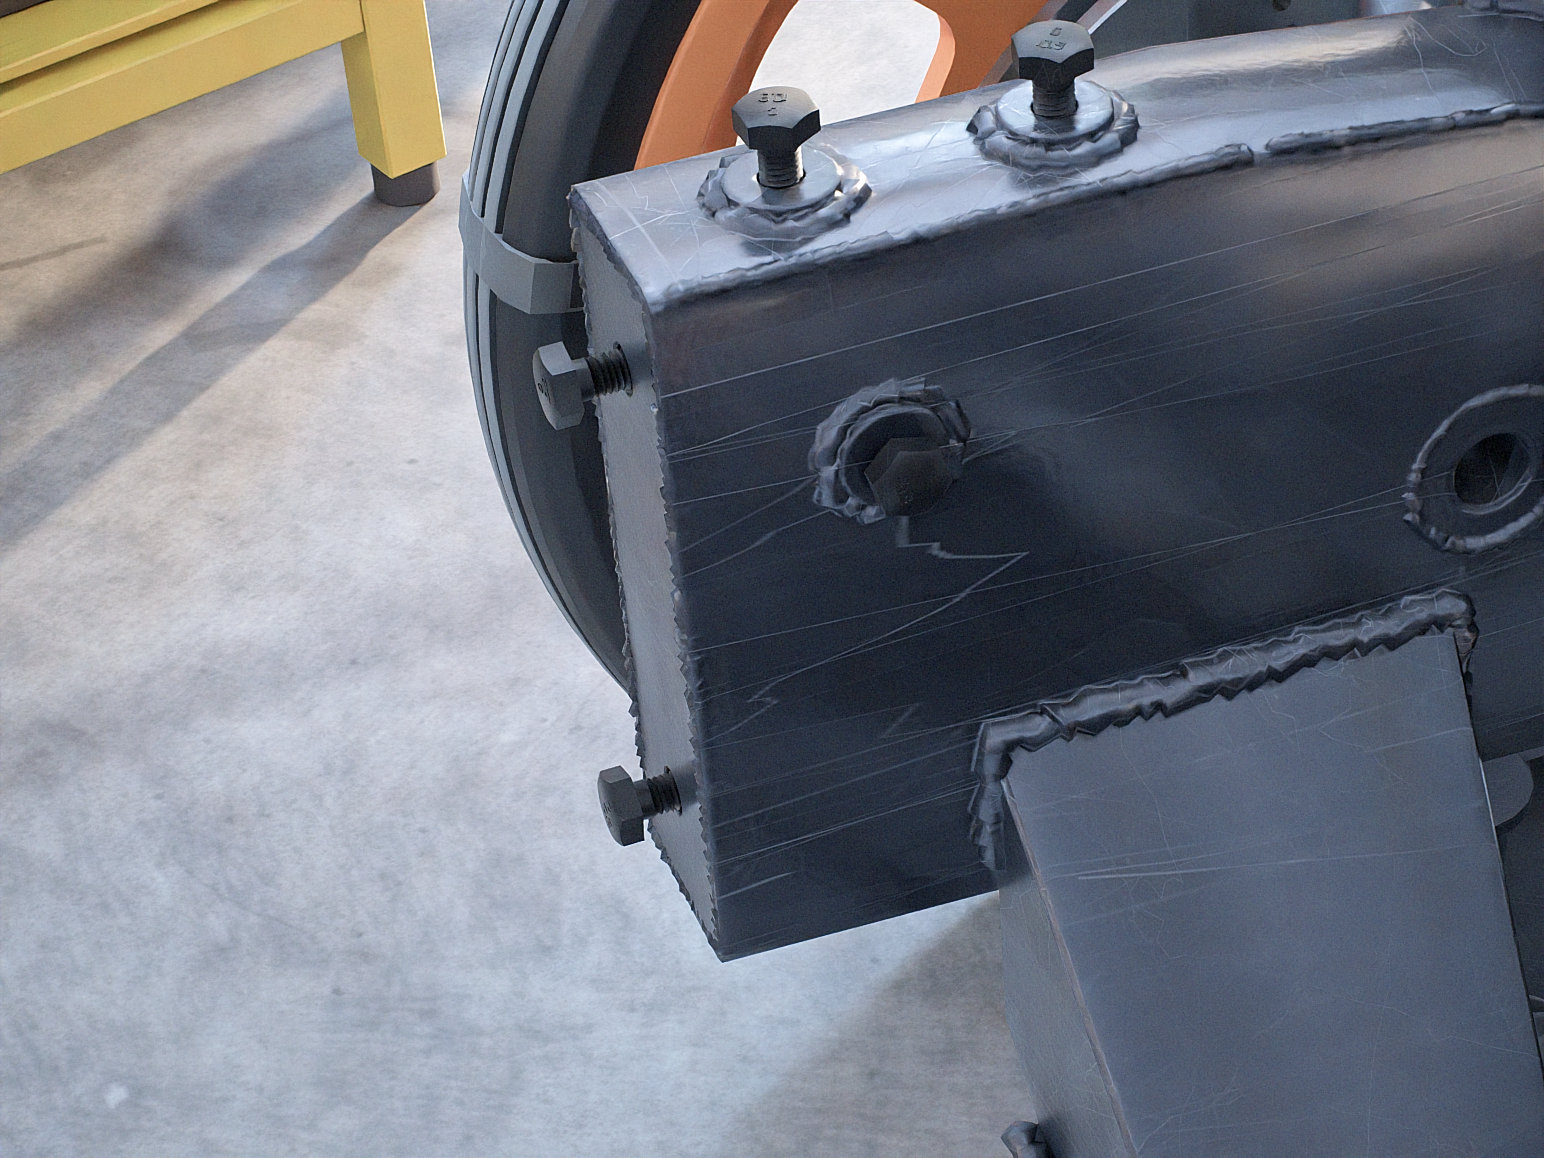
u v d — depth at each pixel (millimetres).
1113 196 852
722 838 917
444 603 1692
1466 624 956
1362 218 879
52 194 2000
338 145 2018
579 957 1502
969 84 1307
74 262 1944
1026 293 857
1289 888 933
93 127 1828
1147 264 865
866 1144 1410
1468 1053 929
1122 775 933
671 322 828
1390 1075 925
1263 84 884
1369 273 889
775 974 1486
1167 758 936
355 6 1884
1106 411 884
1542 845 1298
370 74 1912
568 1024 1473
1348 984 929
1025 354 867
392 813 1580
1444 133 875
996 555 897
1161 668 936
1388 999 929
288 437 1805
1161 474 901
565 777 1591
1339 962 930
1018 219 846
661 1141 1419
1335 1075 922
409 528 1739
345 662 1664
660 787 937
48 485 1788
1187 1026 919
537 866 1547
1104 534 905
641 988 1485
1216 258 871
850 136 874
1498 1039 931
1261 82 885
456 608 1689
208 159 2017
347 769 1605
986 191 851
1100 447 890
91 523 1761
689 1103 1434
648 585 904
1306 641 942
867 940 1498
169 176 2006
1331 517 927
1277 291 882
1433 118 873
